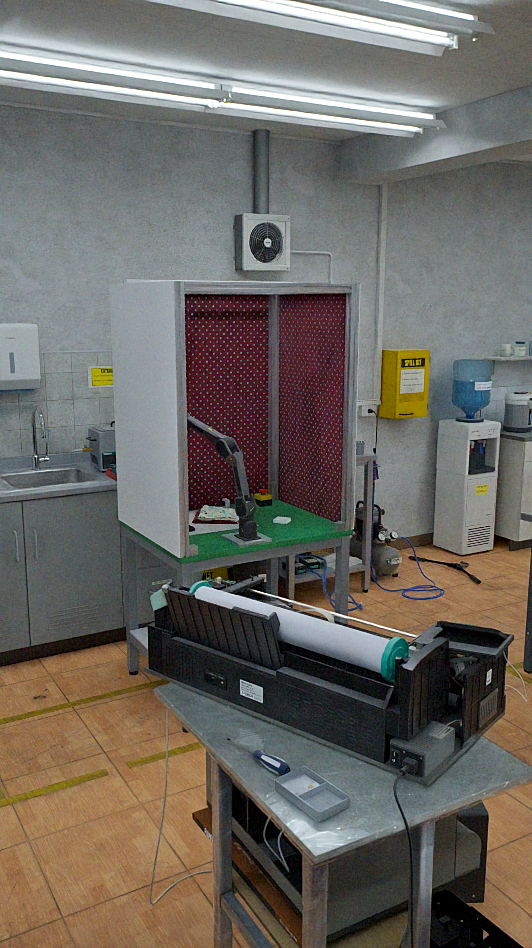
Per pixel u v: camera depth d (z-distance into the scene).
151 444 3.398
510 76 3.712
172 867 2.643
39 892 2.538
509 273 6.051
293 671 2.022
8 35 3.155
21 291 4.365
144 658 4.175
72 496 4.033
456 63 3.504
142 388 3.419
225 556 3.377
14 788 3.071
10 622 3.996
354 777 1.840
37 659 4.168
